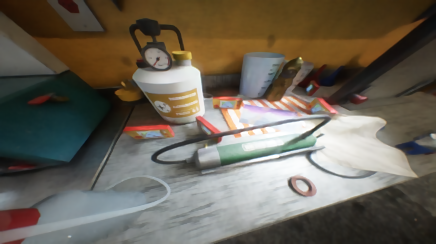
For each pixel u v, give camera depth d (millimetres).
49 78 271
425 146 258
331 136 319
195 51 430
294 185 217
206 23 365
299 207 196
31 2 265
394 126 367
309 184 220
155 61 197
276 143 244
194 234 168
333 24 448
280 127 348
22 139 205
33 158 216
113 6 296
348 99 399
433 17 235
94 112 363
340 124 347
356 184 227
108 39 350
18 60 249
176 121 332
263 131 334
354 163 261
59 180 248
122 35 348
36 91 239
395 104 477
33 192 229
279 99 456
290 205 198
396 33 544
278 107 437
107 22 318
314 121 370
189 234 168
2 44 224
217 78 528
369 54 625
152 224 176
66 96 293
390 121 387
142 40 369
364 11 430
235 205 197
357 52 596
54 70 281
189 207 193
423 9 470
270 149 239
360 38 527
